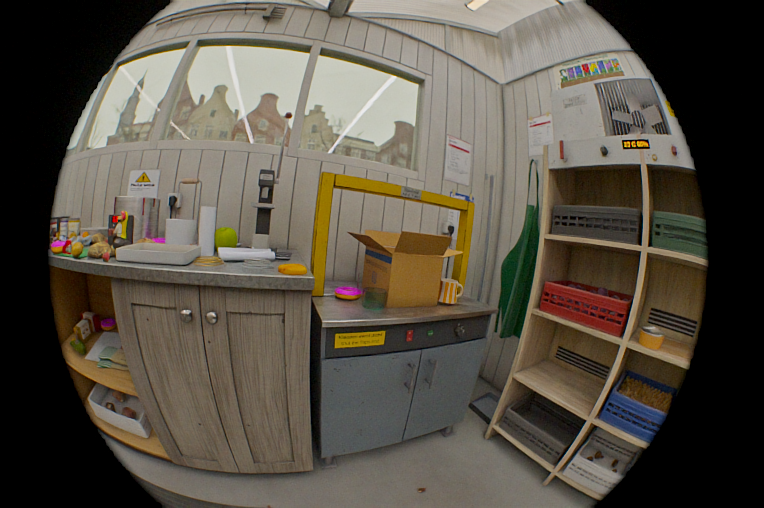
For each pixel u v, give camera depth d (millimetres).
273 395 618
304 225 1136
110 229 497
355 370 753
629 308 557
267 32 860
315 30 958
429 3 1045
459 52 1383
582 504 329
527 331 934
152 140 753
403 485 734
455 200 1083
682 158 247
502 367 1504
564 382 831
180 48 710
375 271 983
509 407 962
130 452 375
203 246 672
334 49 1031
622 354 506
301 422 656
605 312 652
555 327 1066
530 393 1096
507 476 718
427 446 983
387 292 860
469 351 957
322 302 840
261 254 712
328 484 705
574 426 799
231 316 550
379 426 835
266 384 606
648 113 433
